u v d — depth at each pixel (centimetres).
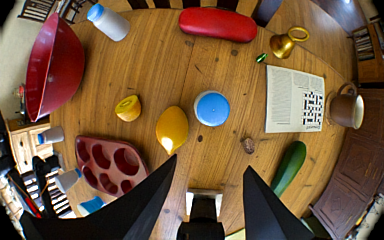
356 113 13.8
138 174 24.4
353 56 69.3
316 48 81.6
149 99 25.5
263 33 21.6
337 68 79.6
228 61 23.2
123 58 24.9
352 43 65.1
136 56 24.6
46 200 17.6
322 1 64.6
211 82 24.0
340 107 16.4
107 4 94.7
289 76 21.6
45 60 19.1
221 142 25.3
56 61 13.0
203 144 25.6
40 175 19.1
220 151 25.5
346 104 14.5
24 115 50.4
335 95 20.3
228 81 23.7
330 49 77.9
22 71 44.9
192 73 24.1
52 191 31.8
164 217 29.5
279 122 22.9
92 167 26.0
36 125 68.4
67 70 17.2
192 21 19.3
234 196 26.6
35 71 16.5
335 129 21.9
